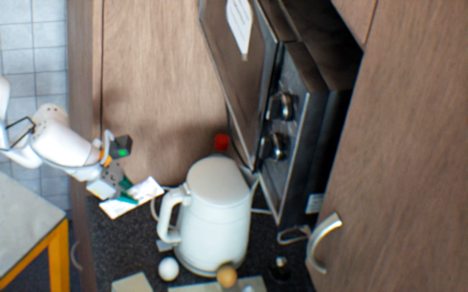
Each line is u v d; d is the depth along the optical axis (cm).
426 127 74.6
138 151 177.3
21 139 153.3
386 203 83.9
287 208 109.4
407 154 78.7
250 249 172.0
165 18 156.2
